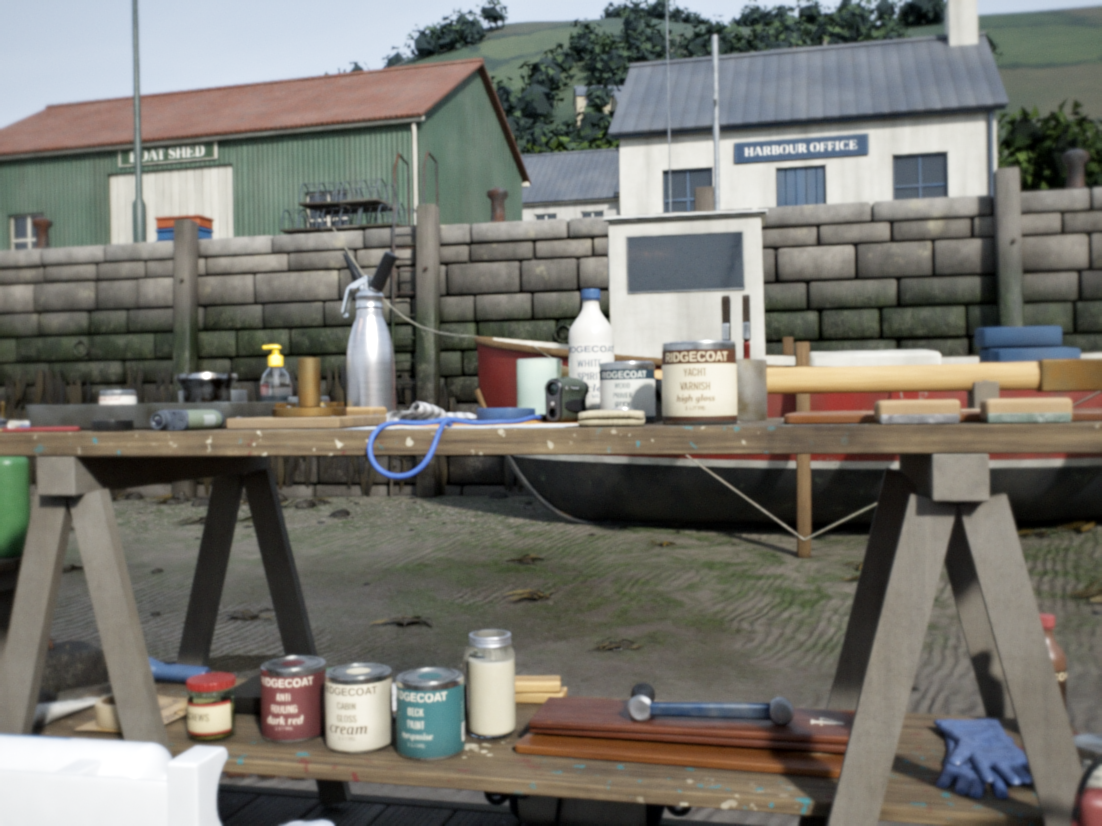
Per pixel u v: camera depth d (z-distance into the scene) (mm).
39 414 1886
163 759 866
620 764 1685
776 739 1691
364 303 2141
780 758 1659
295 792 2339
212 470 2104
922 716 1911
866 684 1455
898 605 1443
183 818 796
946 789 1556
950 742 1738
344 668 1826
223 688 1837
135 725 1726
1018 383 1853
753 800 1540
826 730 1701
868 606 1973
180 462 1999
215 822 818
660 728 1732
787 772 1626
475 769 1673
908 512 1438
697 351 1559
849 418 1510
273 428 1750
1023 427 1378
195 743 1824
